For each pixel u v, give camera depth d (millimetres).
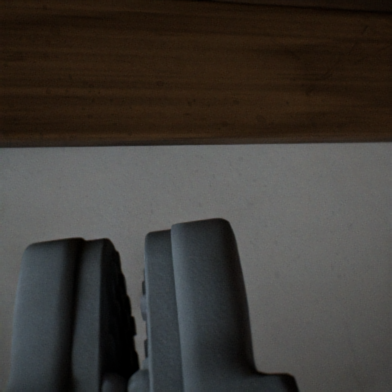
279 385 71
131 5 358
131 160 371
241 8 380
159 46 358
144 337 353
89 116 337
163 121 349
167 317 80
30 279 87
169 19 363
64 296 83
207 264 84
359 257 405
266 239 388
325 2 393
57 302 83
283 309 382
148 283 84
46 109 330
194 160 384
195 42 365
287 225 394
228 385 71
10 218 344
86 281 85
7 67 329
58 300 83
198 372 73
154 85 352
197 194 380
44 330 80
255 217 388
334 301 393
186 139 354
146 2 361
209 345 76
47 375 75
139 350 350
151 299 82
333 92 388
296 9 392
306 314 386
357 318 396
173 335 78
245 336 78
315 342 384
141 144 355
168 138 350
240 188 389
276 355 374
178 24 364
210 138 358
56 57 338
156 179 374
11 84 327
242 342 77
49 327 80
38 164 354
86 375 75
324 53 392
